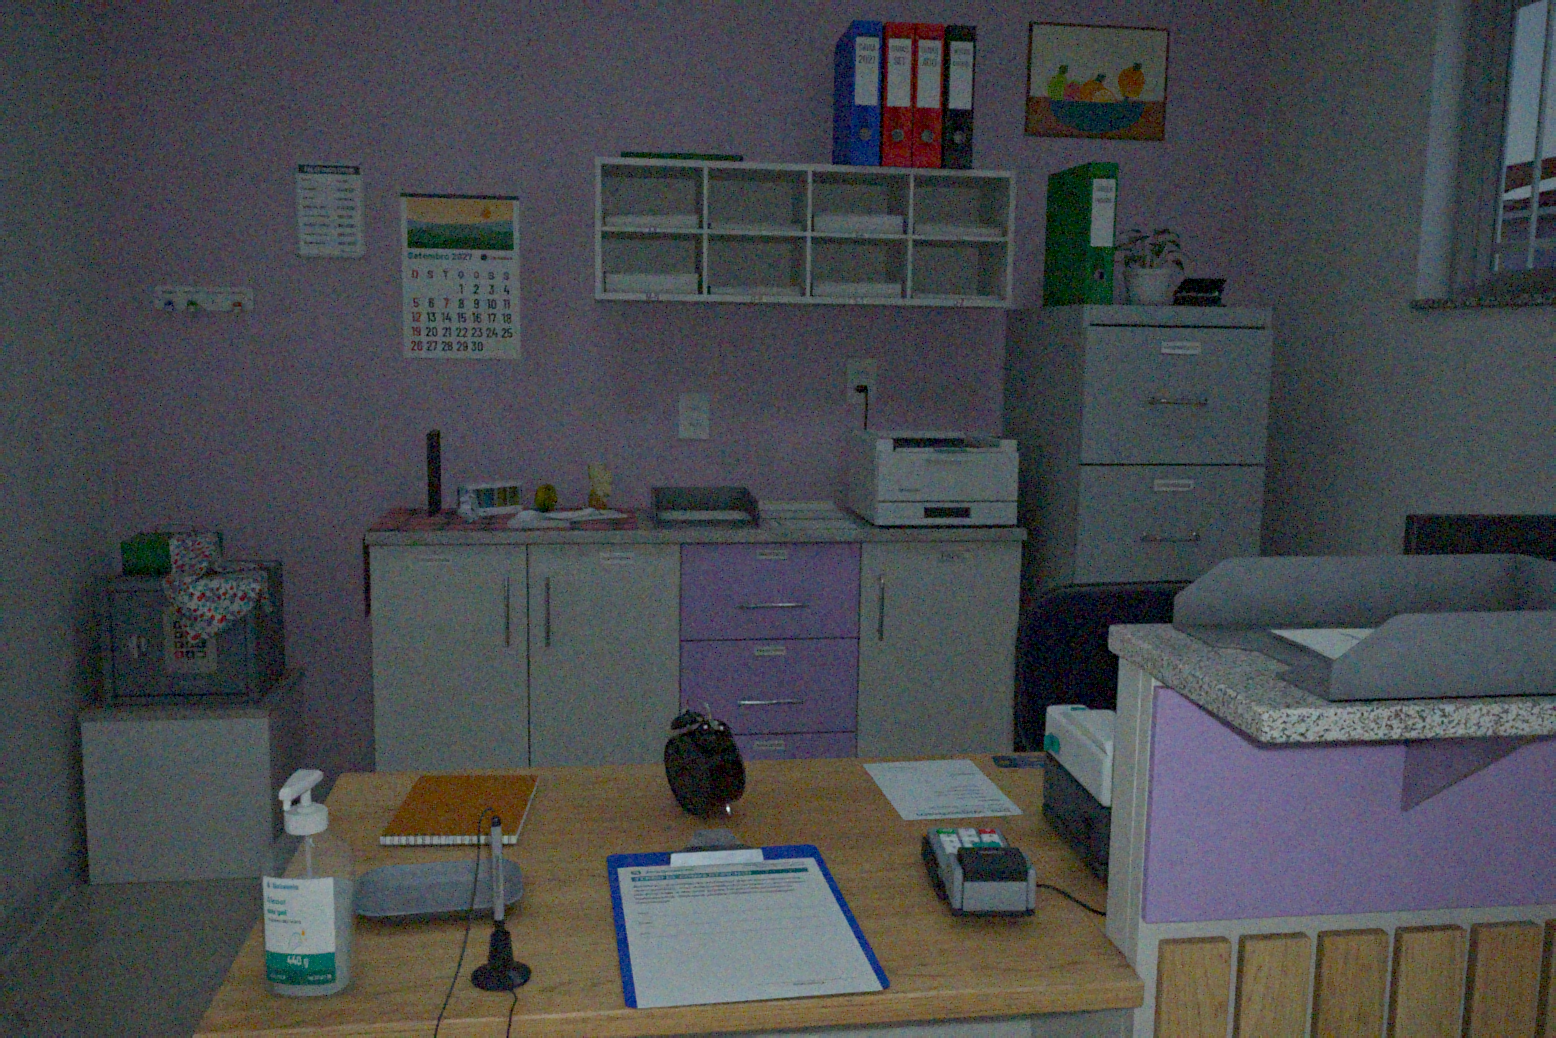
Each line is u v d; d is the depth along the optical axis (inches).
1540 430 104.10
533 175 135.81
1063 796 58.37
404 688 124.11
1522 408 106.09
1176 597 47.40
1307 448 137.83
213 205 131.89
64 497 122.12
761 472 143.30
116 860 123.63
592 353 139.06
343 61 131.79
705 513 133.83
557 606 125.09
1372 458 126.41
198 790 123.82
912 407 144.68
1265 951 46.61
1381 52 124.72
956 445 136.64
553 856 56.18
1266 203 145.95
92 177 129.36
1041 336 133.26
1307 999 47.14
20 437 112.71
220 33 129.86
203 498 135.52
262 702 125.91
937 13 139.35
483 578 123.76
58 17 121.19
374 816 60.53
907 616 130.09
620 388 139.96
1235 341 123.49
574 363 138.94
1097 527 124.04
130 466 134.11
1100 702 85.68
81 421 126.30
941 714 131.96
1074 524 124.53
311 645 139.04
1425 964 47.59
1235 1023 47.25
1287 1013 47.07
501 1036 42.91
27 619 113.97
